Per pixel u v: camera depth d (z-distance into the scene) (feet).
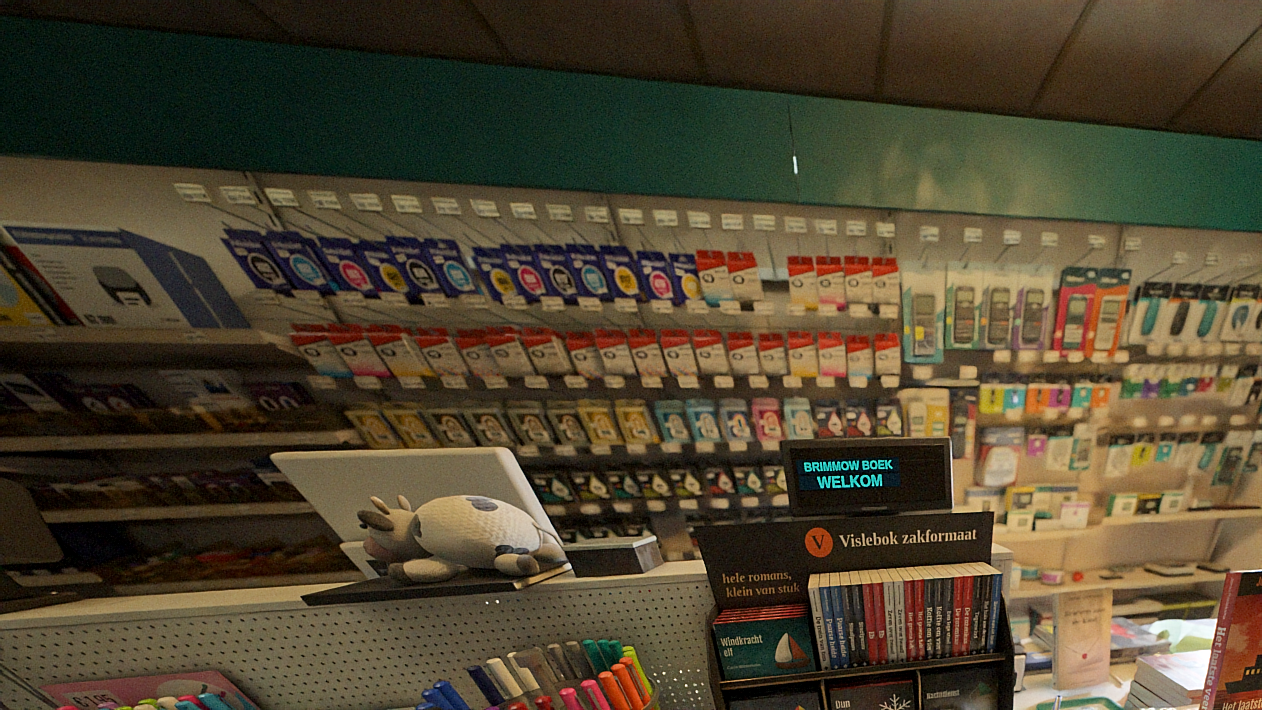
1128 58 4.257
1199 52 4.220
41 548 1.434
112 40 2.913
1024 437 6.580
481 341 4.477
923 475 1.770
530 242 4.583
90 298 3.721
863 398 5.912
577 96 3.387
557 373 4.686
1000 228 5.231
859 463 1.712
